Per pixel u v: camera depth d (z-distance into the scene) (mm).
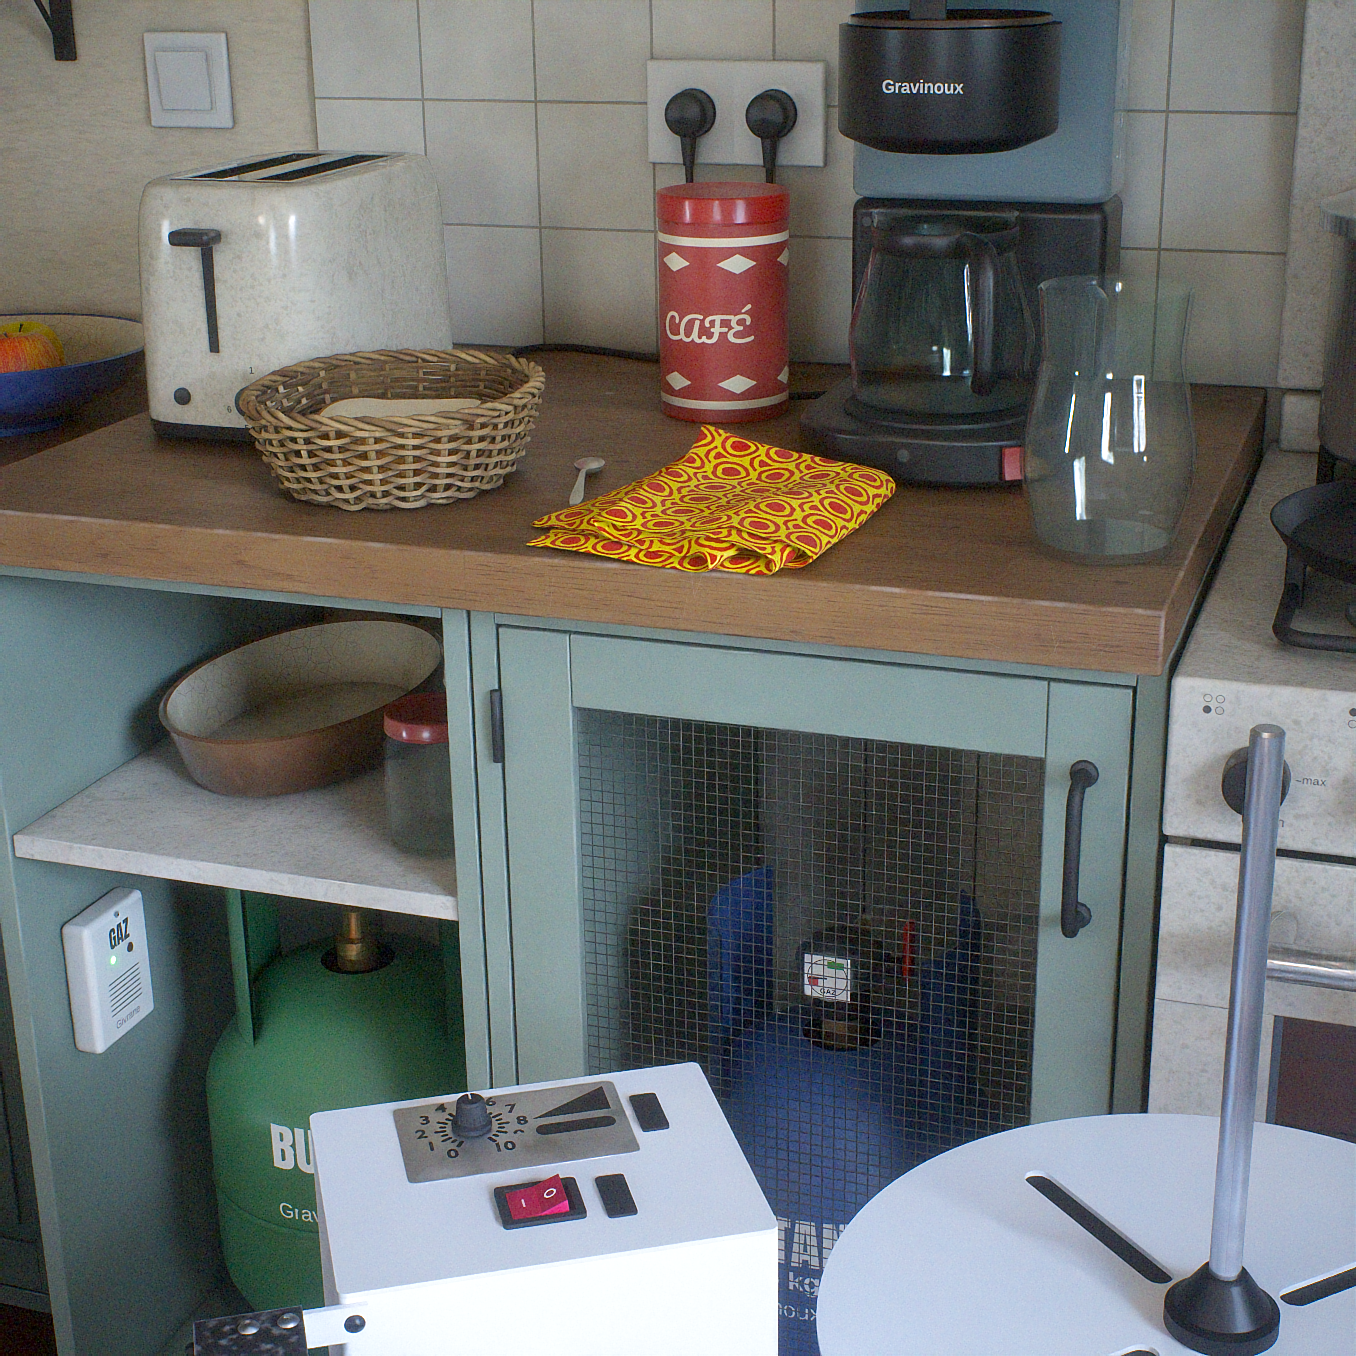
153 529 1444
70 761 1683
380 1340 774
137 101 2042
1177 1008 1316
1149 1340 965
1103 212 1571
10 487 1537
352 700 1860
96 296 2125
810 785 2015
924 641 1289
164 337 1625
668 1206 813
